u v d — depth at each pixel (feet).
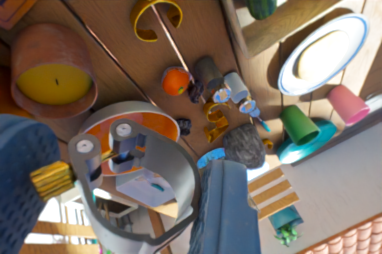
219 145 2.427
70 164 0.268
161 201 2.699
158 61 1.368
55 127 1.464
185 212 0.263
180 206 0.308
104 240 0.255
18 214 0.260
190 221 0.238
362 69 2.303
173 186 0.329
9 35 0.995
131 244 0.228
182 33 1.286
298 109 2.306
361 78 2.438
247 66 1.674
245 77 1.758
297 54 1.704
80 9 1.018
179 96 1.656
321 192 6.126
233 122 2.183
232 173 0.233
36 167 0.275
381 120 6.095
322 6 1.339
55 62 0.884
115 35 1.160
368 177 5.949
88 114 1.480
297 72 1.876
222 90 1.330
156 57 1.342
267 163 3.371
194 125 1.992
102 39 1.151
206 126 2.070
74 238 5.178
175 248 6.652
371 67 5.140
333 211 5.886
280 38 1.367
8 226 0.248
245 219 0.203
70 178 0.258
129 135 0.270
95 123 1.248
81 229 3.499
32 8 0.952
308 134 2.356
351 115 2.226
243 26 1.367
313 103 2.474
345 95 2.297
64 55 0.921
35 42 0.928
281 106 2.336
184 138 2.094
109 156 0.291
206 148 2.376
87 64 1.000
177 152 0.280
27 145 0.252
